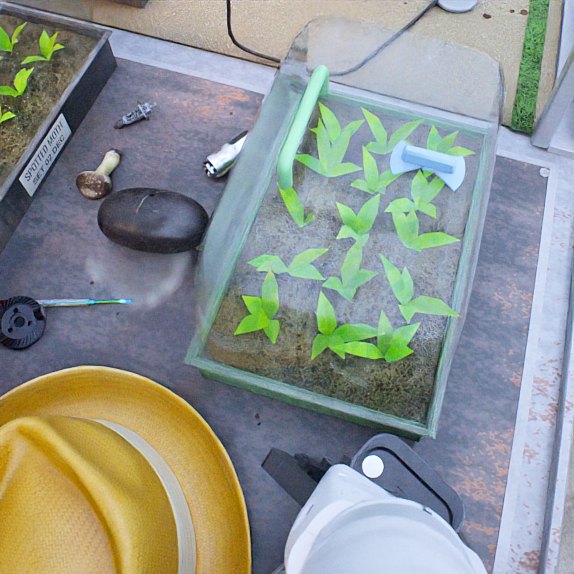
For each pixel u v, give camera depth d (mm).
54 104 661
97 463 426
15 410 526
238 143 671
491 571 491
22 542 391
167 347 575
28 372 553
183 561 452
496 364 585
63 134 672
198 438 526
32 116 650
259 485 517
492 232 661
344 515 262
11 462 427
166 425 535
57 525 400
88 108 711
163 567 416
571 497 1251
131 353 570
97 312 588
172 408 536
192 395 553
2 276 600
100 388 544
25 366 556
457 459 537
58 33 715
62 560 388
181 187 667
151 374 561
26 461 430
